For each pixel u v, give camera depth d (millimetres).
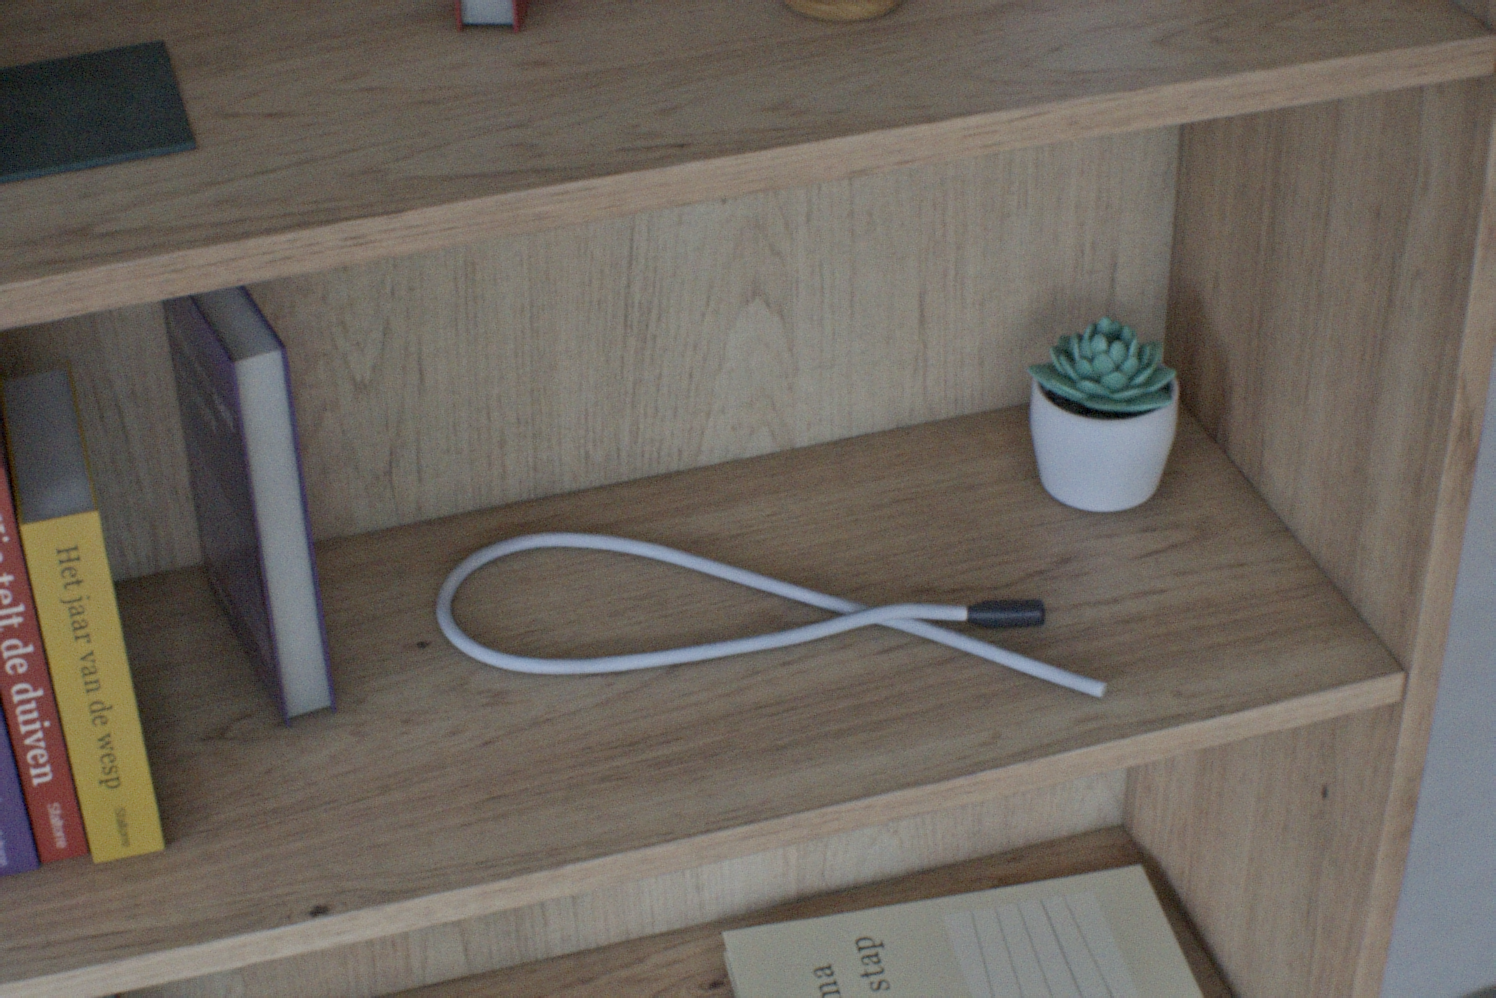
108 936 1239
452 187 1062
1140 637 1386
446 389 1463
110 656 1216
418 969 1702
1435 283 1244
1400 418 1305
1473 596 1787
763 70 1136
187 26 1208
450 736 1349
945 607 1395
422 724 1358
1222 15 1165
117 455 1430
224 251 1035
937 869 1776
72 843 1281
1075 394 1447
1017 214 1499
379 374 1447
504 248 1424
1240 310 1466
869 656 1385
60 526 1170
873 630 1403
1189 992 1639
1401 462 1313
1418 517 1306
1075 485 1469
